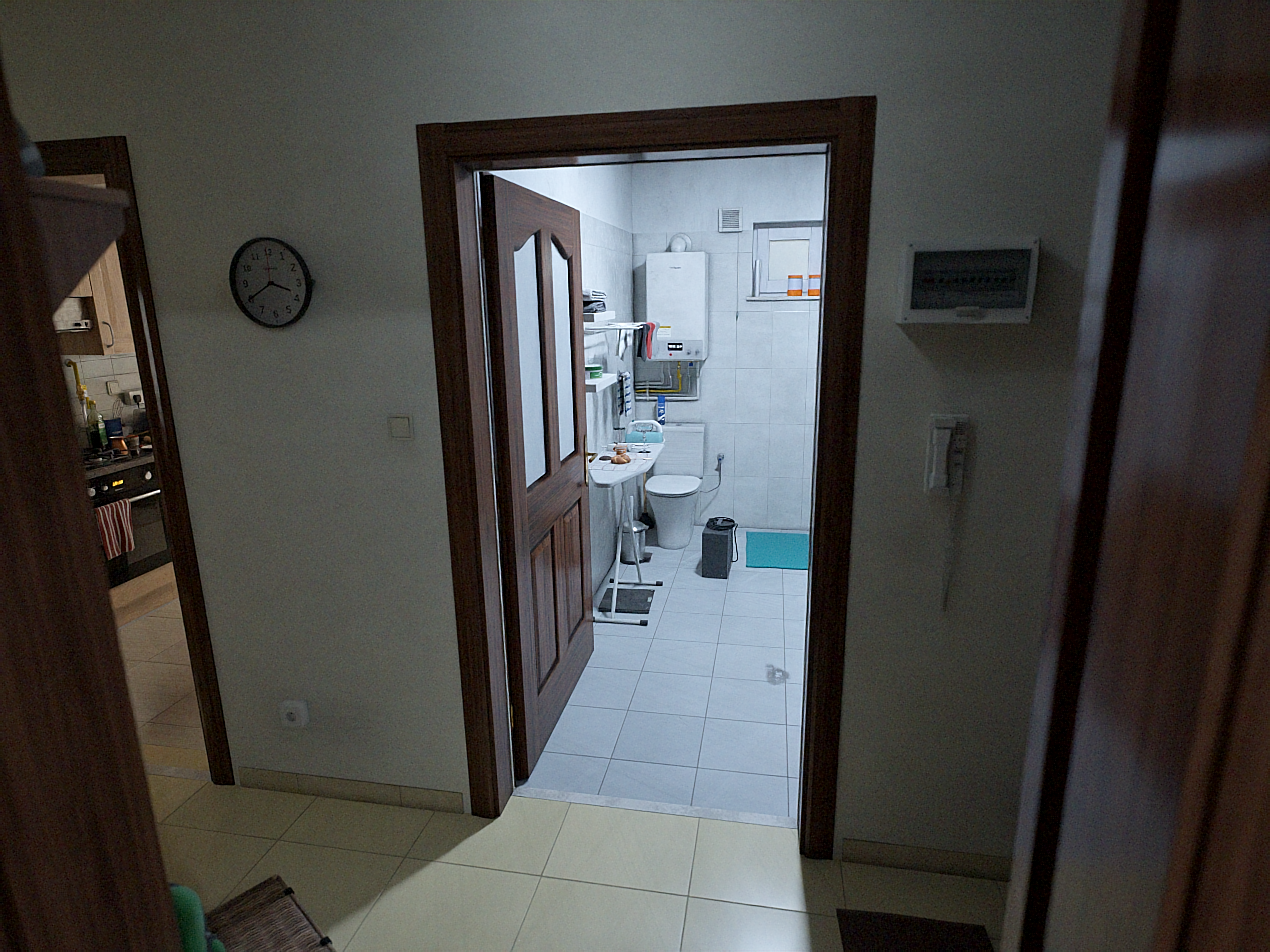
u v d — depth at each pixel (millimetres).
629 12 1798
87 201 926
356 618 2374
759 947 1952
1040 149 1704
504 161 1958
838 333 1872
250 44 1993
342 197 2047
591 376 3502
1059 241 1742
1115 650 572
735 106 1796
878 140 1763
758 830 2377
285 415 2245
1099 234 600
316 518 2312
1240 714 447
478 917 2060
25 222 704
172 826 2437
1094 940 594
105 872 811
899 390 1891
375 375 2157
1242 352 428
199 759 2791
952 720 2076
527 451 2573
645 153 1878
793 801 2509
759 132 1795
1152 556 521
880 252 1821
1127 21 562
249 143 2060
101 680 799
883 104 1743
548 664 2836
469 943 1978
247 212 2111
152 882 874
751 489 5353
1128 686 550
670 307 4865
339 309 2129
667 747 2818
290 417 2244
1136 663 539
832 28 1725
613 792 2569
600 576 4401
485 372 2222
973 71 1692
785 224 5029
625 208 4815
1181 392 490
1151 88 547
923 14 1684
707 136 1819
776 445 5242
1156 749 508
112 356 4370
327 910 2092
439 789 2476
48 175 2202
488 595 2297
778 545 5022
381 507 2259
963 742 2086
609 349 4466
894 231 1804
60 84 2125
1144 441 537
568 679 3128
